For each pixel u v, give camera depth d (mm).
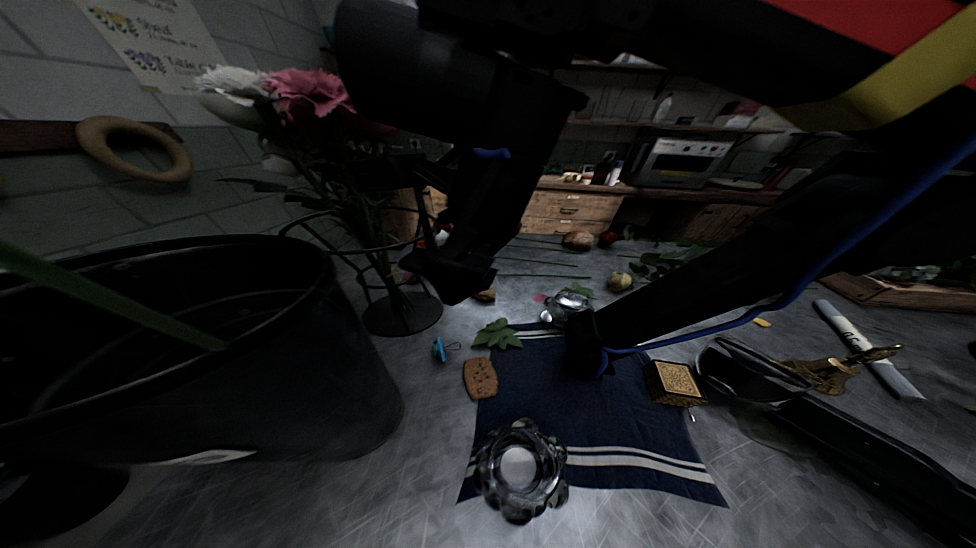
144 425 83
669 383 327
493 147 131
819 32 89
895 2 82
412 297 504
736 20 89
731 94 1634
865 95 99
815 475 275
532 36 97
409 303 461
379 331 420
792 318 519
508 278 597
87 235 796
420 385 344
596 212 1788
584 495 250
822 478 273
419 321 445
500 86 113
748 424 321
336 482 249
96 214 808
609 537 225
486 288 151
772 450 295
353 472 256
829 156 1871
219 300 178
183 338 71
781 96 117
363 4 102
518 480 242
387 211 1917
